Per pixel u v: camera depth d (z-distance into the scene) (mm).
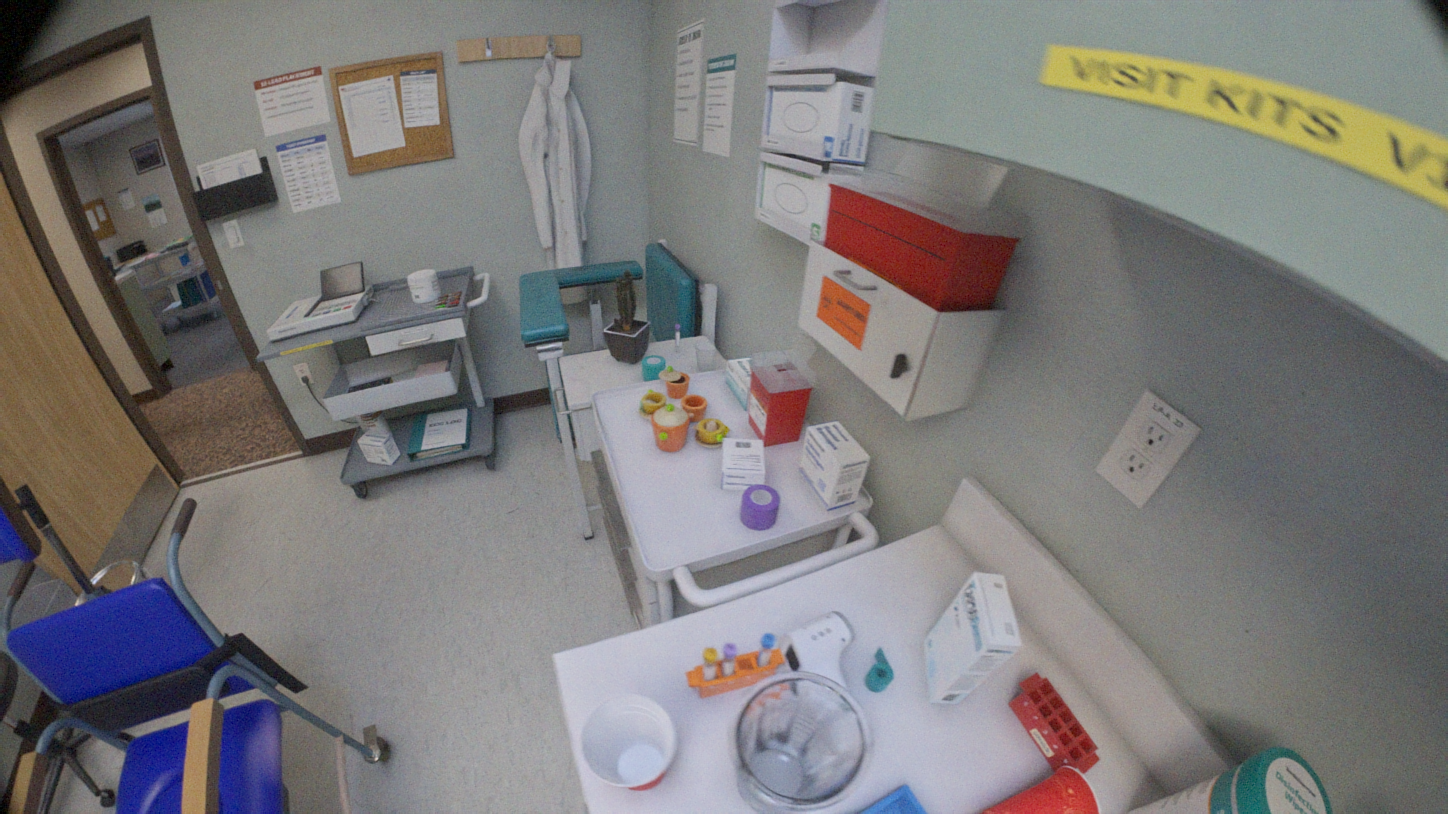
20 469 659
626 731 396
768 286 1111
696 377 1106
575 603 1509
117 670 418
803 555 914
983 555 622
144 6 550
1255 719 293
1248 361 288
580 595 1536
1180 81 102
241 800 485
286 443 1952
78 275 1400
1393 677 176
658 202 1820
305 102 1088
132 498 1229
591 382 1139
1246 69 81
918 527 789
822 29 668
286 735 958
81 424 972
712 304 1331
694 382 1098
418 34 1142
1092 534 478
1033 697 454
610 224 1956
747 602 569
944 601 585
